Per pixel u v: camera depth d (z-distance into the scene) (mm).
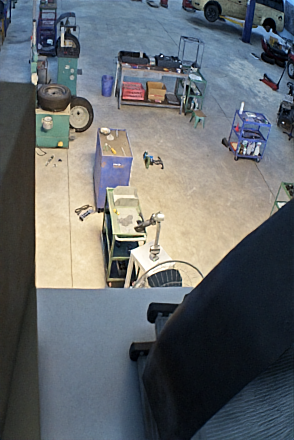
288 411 693
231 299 537
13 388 574
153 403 696
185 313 627
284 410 699
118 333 1128
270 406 716
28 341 639
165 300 1222
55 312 1173
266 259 525
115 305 1202
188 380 567
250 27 13381
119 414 940
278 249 520
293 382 752
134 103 8115
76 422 921
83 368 1039
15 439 512
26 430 524
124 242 4672
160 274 1731
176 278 1728
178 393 580
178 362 602
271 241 537
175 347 620
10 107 532
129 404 962
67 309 1183
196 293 627
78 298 1216
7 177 441
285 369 785
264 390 751
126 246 4625
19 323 623
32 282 733
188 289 1258
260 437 661
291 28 15092
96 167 5743
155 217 4055
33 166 650
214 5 13590
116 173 5289
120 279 4647
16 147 480
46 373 1021
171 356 622
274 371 787
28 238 660
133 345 1045
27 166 584
